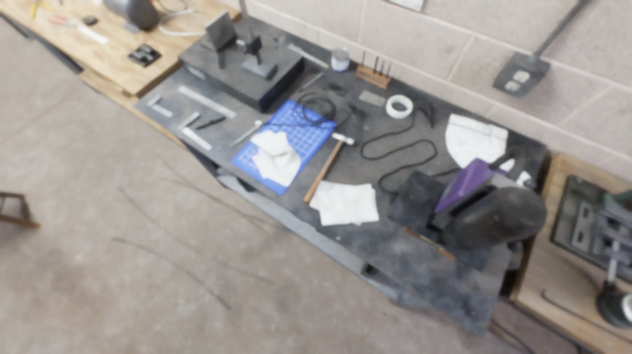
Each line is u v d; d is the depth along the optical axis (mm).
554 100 818
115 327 1474
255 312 1499
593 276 736
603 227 718
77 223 1752
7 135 2091
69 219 1766
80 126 2123
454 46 864
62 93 2290
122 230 1727
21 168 1951
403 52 989
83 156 1992
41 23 1294
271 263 1620
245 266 1614
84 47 1208
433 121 989
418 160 913
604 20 618
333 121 995
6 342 1448
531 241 797
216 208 1788
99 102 2237
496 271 745
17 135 2090
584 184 837
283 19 1212
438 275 743
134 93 1075
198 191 1847
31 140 2066
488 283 731
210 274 1595
